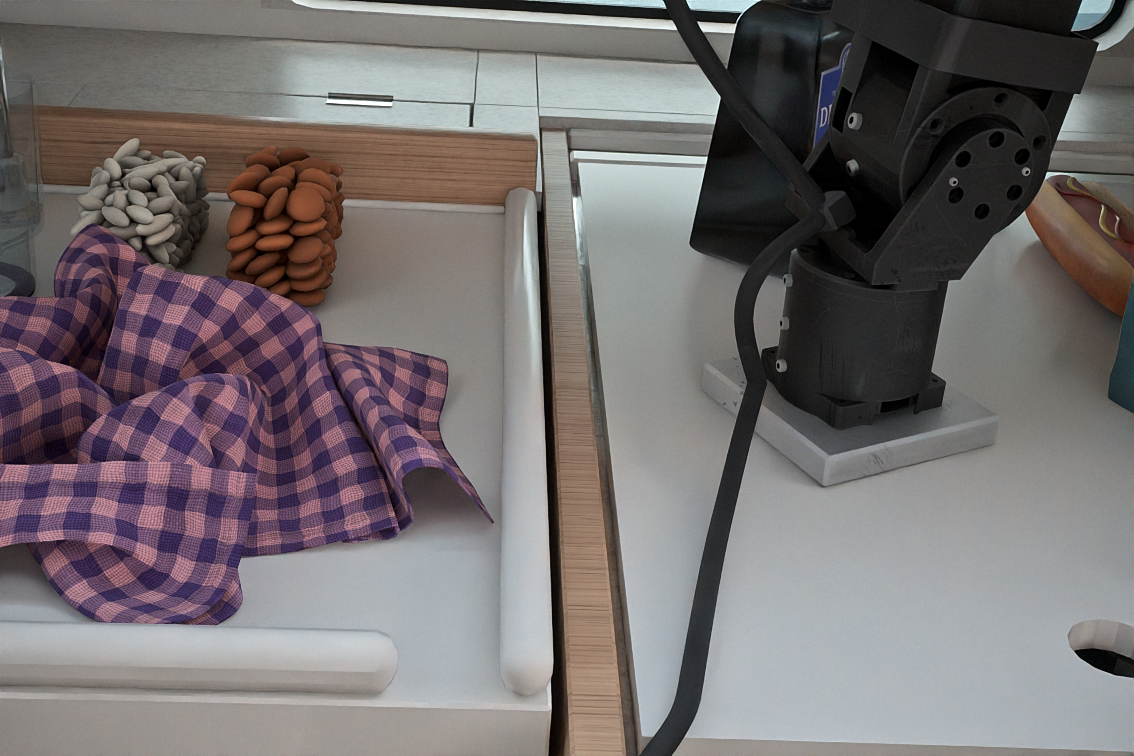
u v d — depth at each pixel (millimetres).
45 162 790
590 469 579
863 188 619
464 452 584
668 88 1012
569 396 631
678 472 581
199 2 1057
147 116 788
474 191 804
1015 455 609
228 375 535
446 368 625
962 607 514
